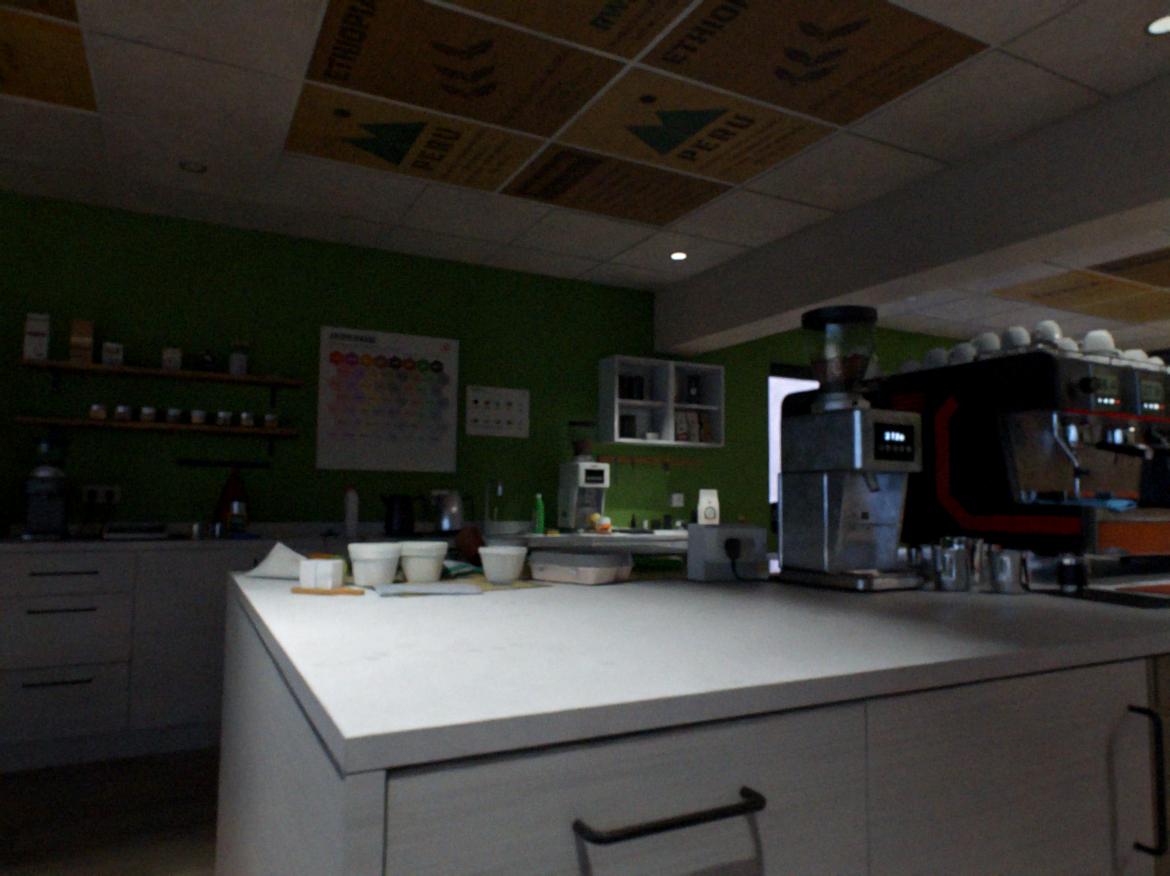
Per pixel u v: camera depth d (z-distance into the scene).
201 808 2.751
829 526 1.801
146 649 3.285
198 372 3.801
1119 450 2.063
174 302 3.950
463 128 3.001
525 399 4.805
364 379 4.359
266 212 3.884
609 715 0.763
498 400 4.722
